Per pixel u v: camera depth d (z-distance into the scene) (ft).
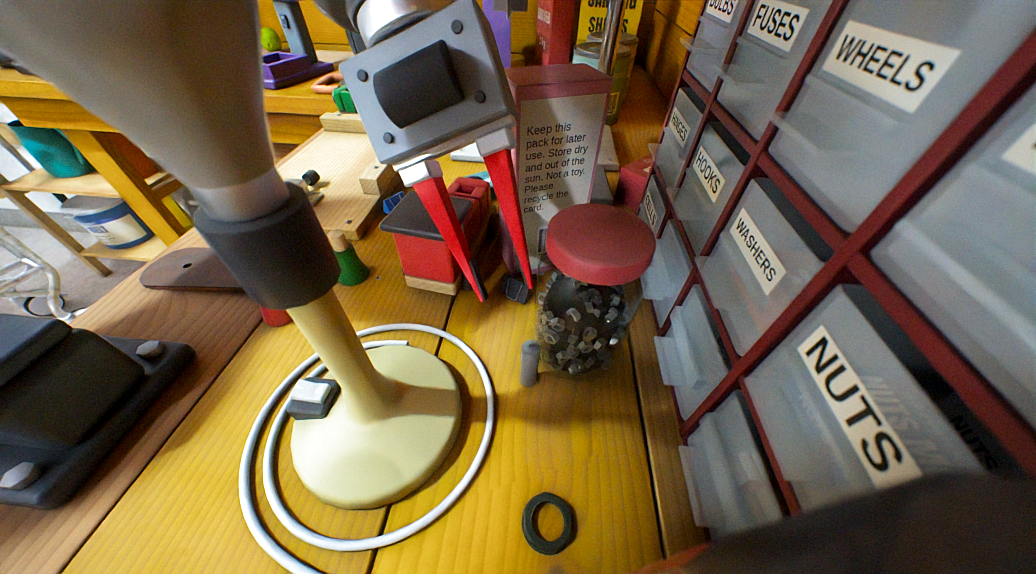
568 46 3.025
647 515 0.733
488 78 0.621
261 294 0.450
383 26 0.597
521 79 0.824
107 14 0.227
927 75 0.354
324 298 0.527
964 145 0.325
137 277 1.197
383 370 0.863
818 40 0.507
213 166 0.339
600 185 1.460
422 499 0.745
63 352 0.710
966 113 0.319
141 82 0.263
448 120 0.656
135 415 0.831
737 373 0.636
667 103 2.600
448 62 0.599
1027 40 0.282
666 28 2.772
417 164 0.721
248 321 1.073
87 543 0.677
